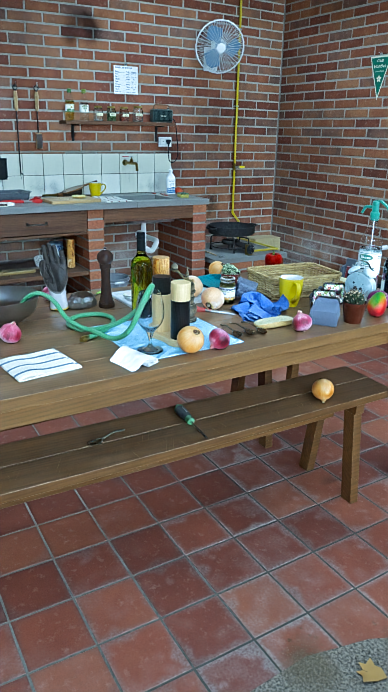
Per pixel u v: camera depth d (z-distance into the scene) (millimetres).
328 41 4391
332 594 1759
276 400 2047
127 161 4400
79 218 3827
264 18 4667
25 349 1638
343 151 4453
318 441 2367
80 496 2223
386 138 4079
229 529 2052
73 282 4351
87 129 4233
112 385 1467
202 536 2013
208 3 4386
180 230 4471
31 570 1833
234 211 5133
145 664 1508
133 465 1655
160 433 1799
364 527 2071
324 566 1877
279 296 2171
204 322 1904
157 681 1460
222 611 1689
